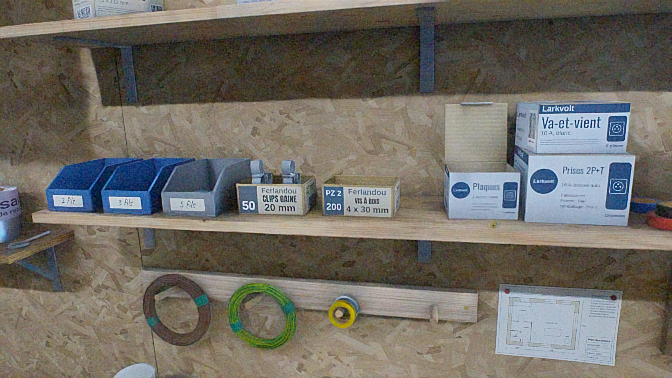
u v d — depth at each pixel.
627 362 0.786
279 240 0.892
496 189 0.632
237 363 0.983
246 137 0.859
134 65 0.880
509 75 0.728
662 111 0.688
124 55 0.875
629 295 0.760
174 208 0.717
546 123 0.595
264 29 0.728
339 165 0.829
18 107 0.968
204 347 0.994
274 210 0.704
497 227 0.608
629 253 0.746
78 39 0.740
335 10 0.582
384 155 0.805
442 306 0.821
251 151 0.863
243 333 0.913
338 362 0.923
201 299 0.912
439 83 0.756
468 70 0.741
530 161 0.607
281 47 0.805
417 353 0.877
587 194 0.597
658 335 0.764
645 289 0.752
